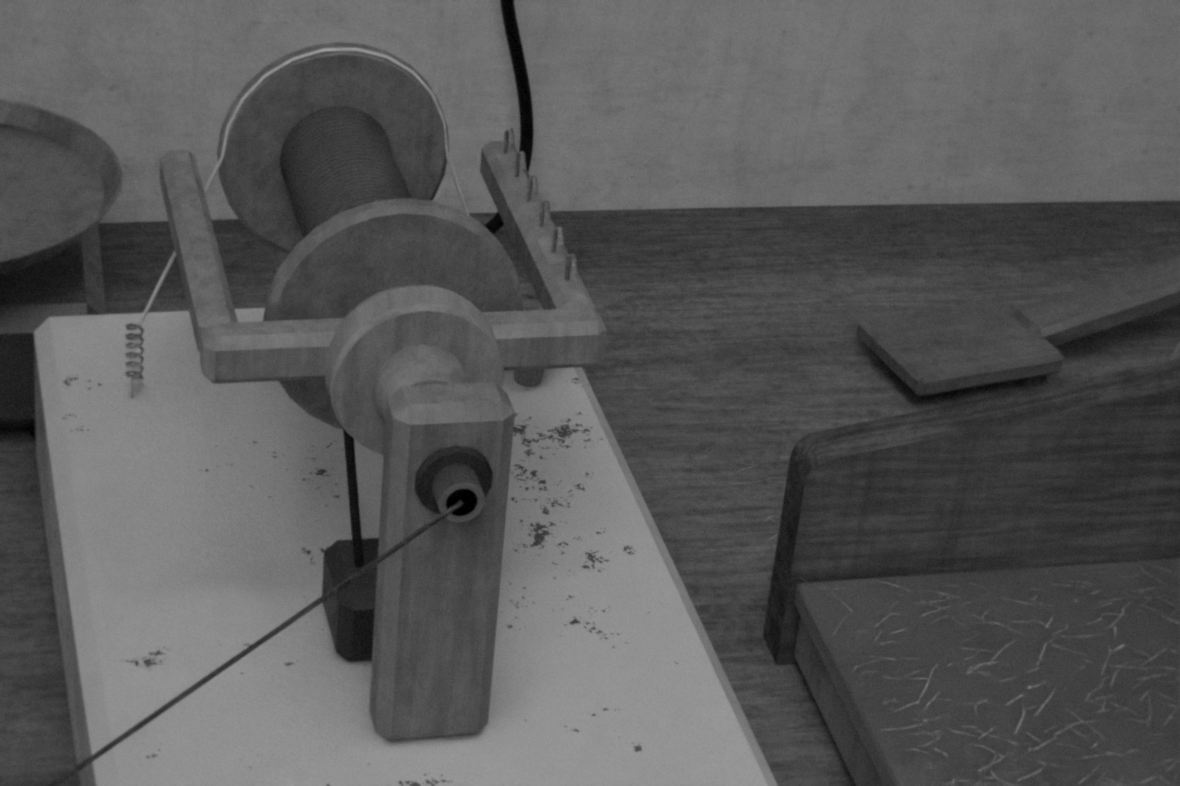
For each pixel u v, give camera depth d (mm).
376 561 721
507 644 840
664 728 810
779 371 1151
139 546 867
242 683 809
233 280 1177
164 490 897
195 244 836
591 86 1237
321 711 801
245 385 960
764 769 801
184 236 842
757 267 1232
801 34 1247
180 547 869
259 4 1180
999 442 938
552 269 842
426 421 735
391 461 743
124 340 980
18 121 1094
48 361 967
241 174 911
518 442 944
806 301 1208
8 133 1088
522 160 886
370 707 795
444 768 783
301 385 822
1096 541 971
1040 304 1178
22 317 1015
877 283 1229
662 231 1255
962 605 943
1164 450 957
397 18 1198
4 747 884
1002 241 1279
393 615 766
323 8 1188
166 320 996
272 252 1203
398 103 912
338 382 780
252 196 916
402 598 762
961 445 935
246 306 1158
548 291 836
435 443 738
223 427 935
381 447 795
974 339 1156
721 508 1053
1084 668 916
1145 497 966
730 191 1282
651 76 1241
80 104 1184
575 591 868
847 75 1264
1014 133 1301
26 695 910
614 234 1248
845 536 943
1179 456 960
